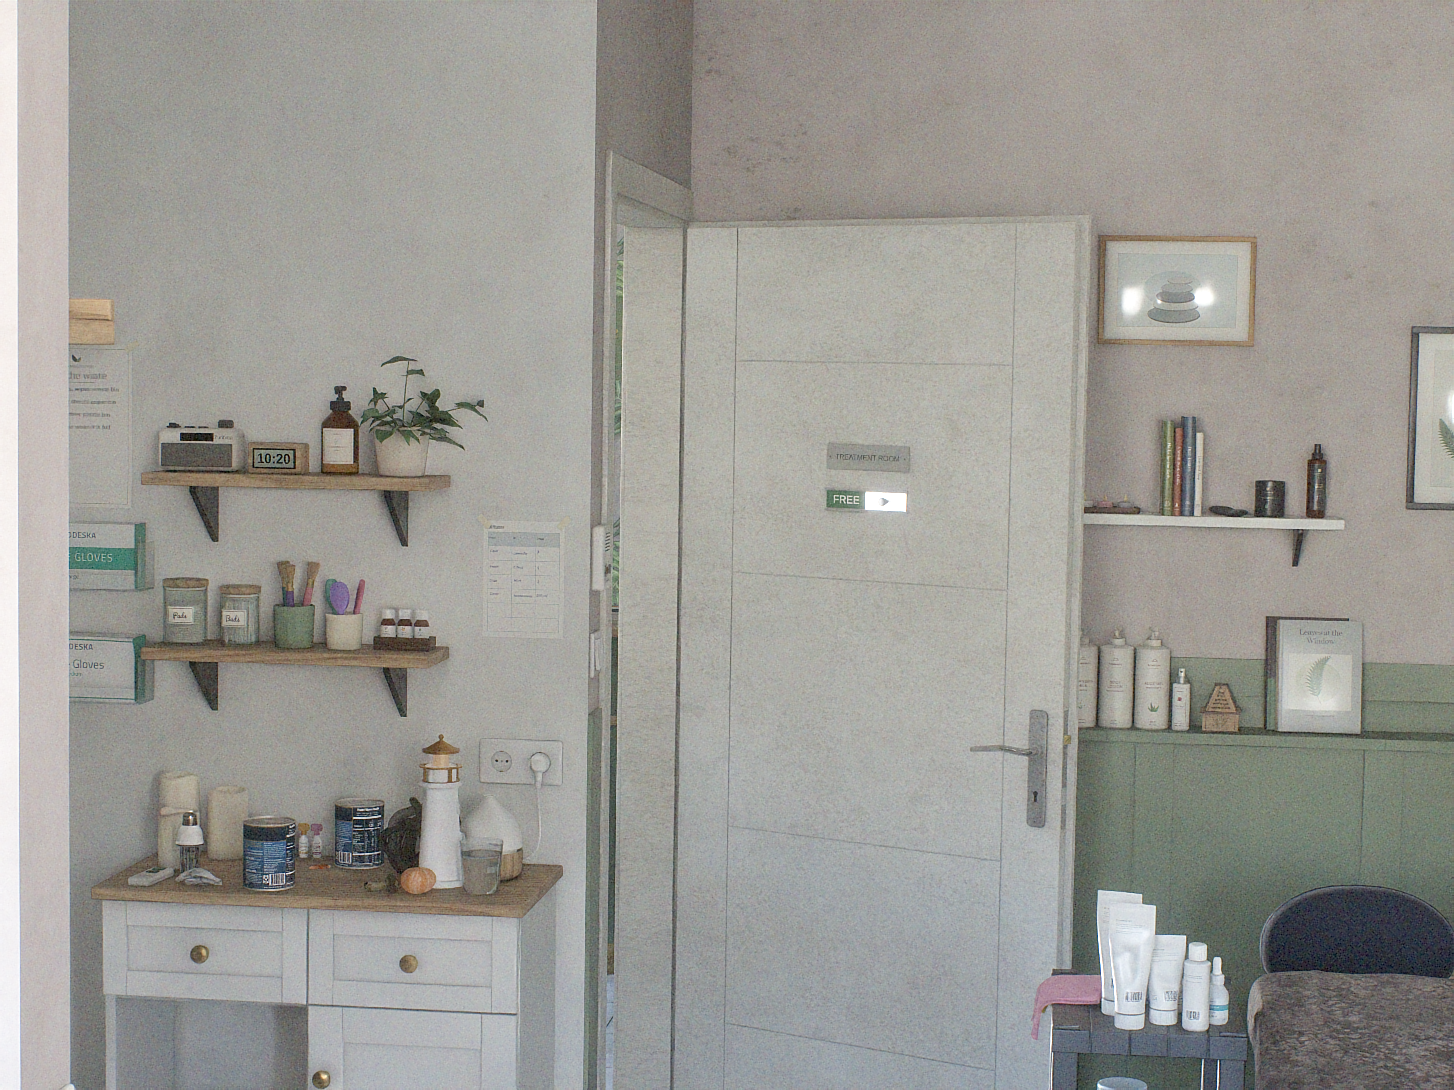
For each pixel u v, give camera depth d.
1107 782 5.765
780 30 5.848
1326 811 5.713
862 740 5.572
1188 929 5.767
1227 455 5.796
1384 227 5.722
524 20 4.649
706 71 5.874
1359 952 5.005
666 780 5.873
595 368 4.713
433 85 4.676
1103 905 4.168
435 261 4.698
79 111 4.757
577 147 4.653
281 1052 4.794
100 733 4.834
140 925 4.467
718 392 5.724
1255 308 5.767
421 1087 4.428
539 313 4.682
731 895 5.774
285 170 4.719
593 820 4.757
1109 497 5.834
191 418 4.772
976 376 5.381
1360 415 5.756
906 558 5.492
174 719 4.815
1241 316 5.761
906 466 5.478
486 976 4.401
